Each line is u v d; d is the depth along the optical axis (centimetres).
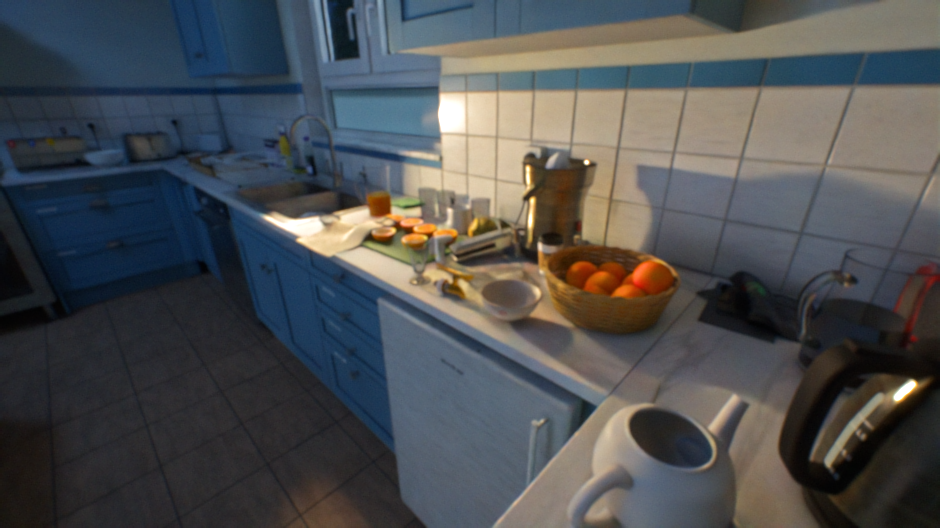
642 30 79.5
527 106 125.6
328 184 208.3
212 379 201.6
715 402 60.2
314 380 200.3
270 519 134.7
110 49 283.8
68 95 274.6
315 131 238.2
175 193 288.3
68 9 264.5
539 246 99.4
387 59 180.8
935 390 33.9
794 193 85.5
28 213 238.2
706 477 36.3
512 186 139.6
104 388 195.9
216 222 224.2
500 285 86.9
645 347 73.3
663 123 99.5
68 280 259.4
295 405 184.2
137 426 173.2
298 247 150.1
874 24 71.2
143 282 294.4
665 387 63.3
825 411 37.3
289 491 144.2
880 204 76.8
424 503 122.5
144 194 275.6
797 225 86.8
